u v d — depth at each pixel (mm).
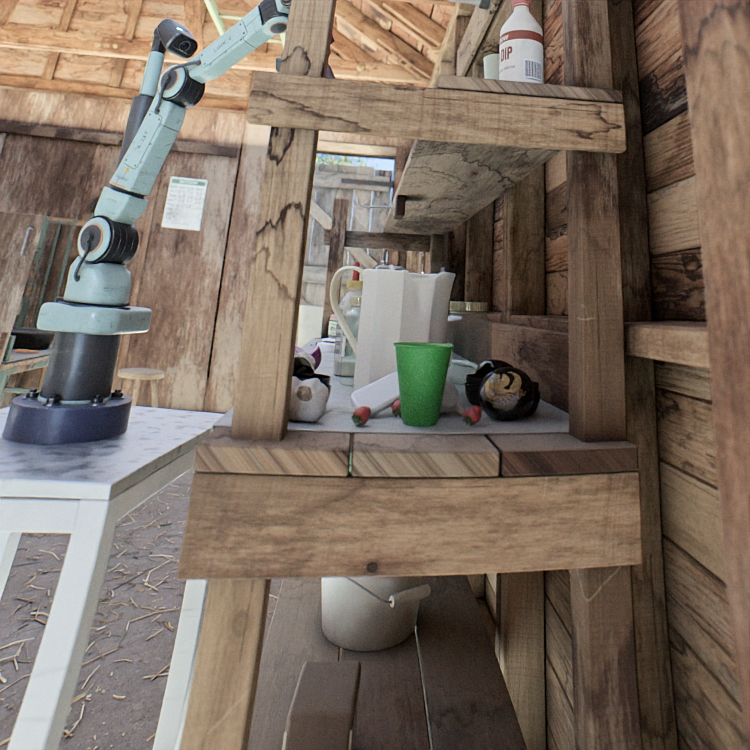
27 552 1856
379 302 982
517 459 652
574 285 802
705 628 653
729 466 374
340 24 4776
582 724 602
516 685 1098
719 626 629
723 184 434
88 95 4832
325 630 1153
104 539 625
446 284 1014
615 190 838
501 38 1018
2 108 4639
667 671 703
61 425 782
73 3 5183
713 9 476
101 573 622
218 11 3663
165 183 4667
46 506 626
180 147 4776
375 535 603
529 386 839
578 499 651
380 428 737
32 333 3272
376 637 1119
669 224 884
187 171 4739
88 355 854
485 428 764
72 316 859
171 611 1562
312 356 1192
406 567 596
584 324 757
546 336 1025
